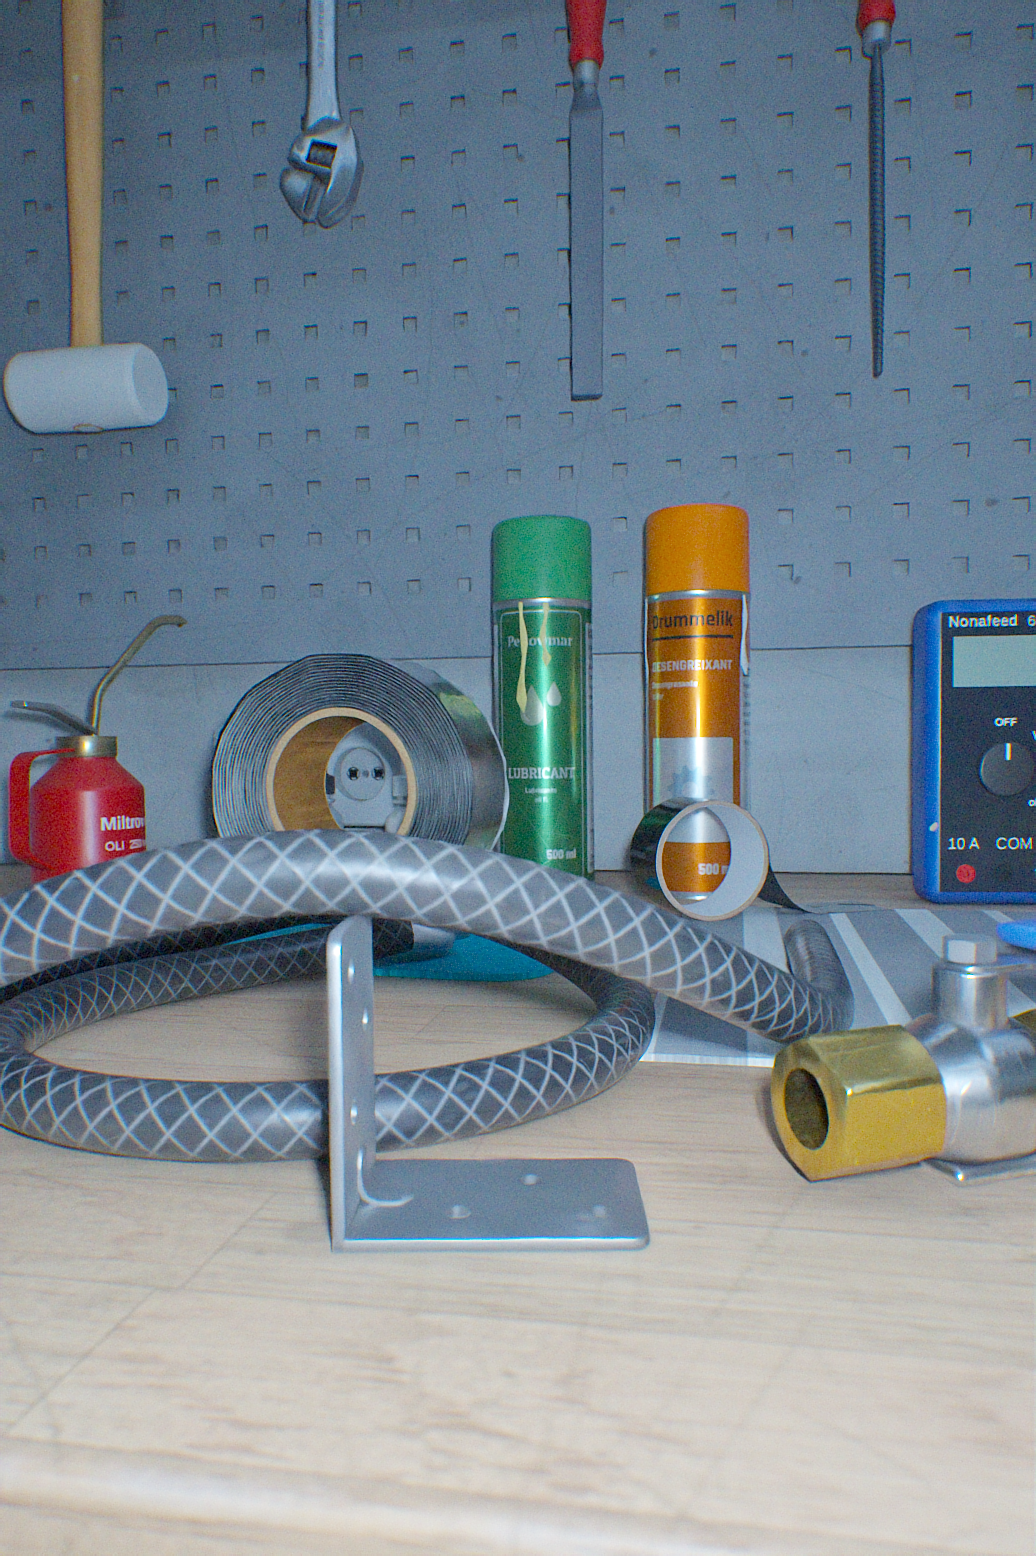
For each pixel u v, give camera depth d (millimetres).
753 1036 341
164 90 842
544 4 763
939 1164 235
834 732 770
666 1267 197
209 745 859
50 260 842
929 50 718
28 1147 260
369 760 796
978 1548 128
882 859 767
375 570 804
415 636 800
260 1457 145
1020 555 722
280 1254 204
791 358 743
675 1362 167
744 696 663
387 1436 149
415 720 545
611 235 761
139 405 765
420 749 544
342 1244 204
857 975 428
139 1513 141
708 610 649
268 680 565
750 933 525
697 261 751
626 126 756
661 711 665
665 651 660
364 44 788
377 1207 218
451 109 780
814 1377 162
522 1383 162
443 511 792
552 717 681
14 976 227
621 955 233
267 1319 180
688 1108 282
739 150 743
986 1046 230
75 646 852
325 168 743
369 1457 145
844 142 730
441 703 541
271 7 800
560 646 680
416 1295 188
